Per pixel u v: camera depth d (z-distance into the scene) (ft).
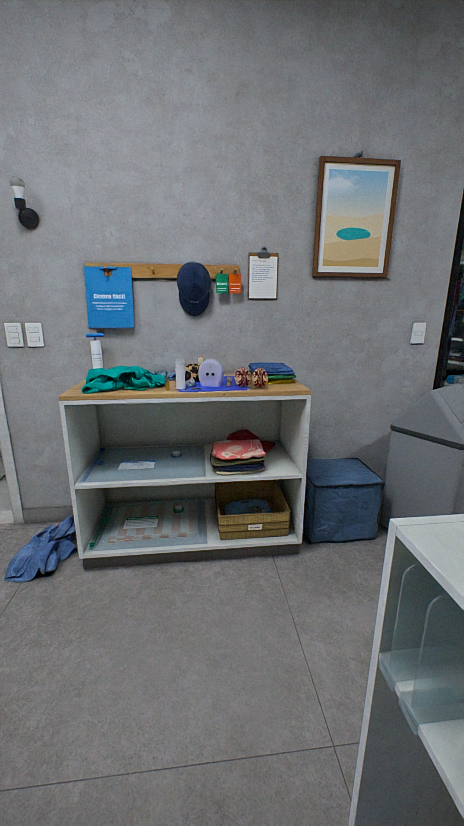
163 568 5.623
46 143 5.297
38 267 5.716
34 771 3.146
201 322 6.223
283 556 5.906
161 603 4.952
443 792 2.201
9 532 6.518
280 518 5.750
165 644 4.345
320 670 4.038
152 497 6.922
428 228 6.233
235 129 5.519
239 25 5.183
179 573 5.517
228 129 5.508
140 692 3.799
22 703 3.689
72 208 5.553
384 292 6.442
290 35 5.282
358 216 6.007
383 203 5.993
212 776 3.117
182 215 5.750
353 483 5.972
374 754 2.035
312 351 6.581
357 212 5.987
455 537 1.551
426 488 5.888
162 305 6.077
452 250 6.380
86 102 5.220
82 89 5.175
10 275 5.701
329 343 6.577
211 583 5.317
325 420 6.973
